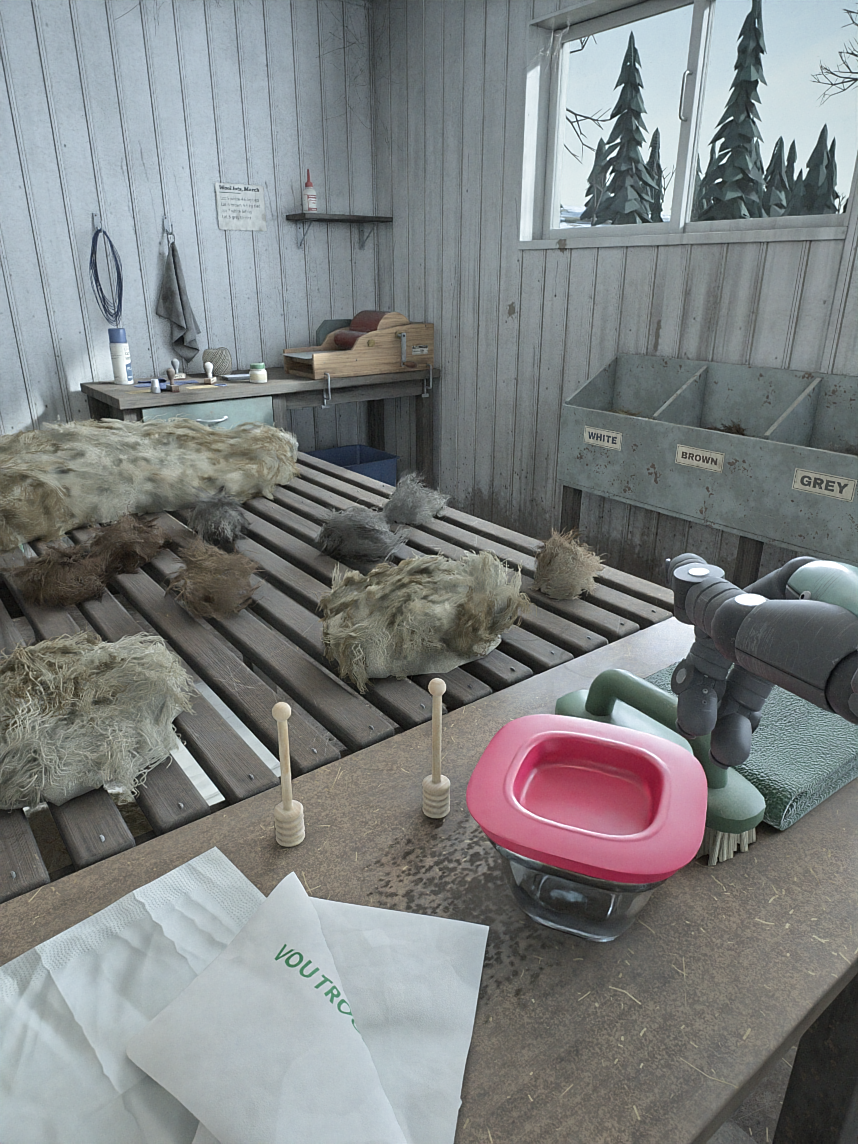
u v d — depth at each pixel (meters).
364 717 0.670
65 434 1.303
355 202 3.348
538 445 2.928
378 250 3.470
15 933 0.451
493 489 3.203
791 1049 1.228
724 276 2.172
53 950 0.438
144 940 0.444
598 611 0.879
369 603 0.743
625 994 0.413
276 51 2.958
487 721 0.664
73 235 2.720
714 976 0.423
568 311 2.660
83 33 2.564
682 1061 0.378
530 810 0.444
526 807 0.446
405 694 0.706
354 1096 0.337
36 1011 0.402
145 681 0.600
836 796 0.569
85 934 0.449
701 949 0.440
